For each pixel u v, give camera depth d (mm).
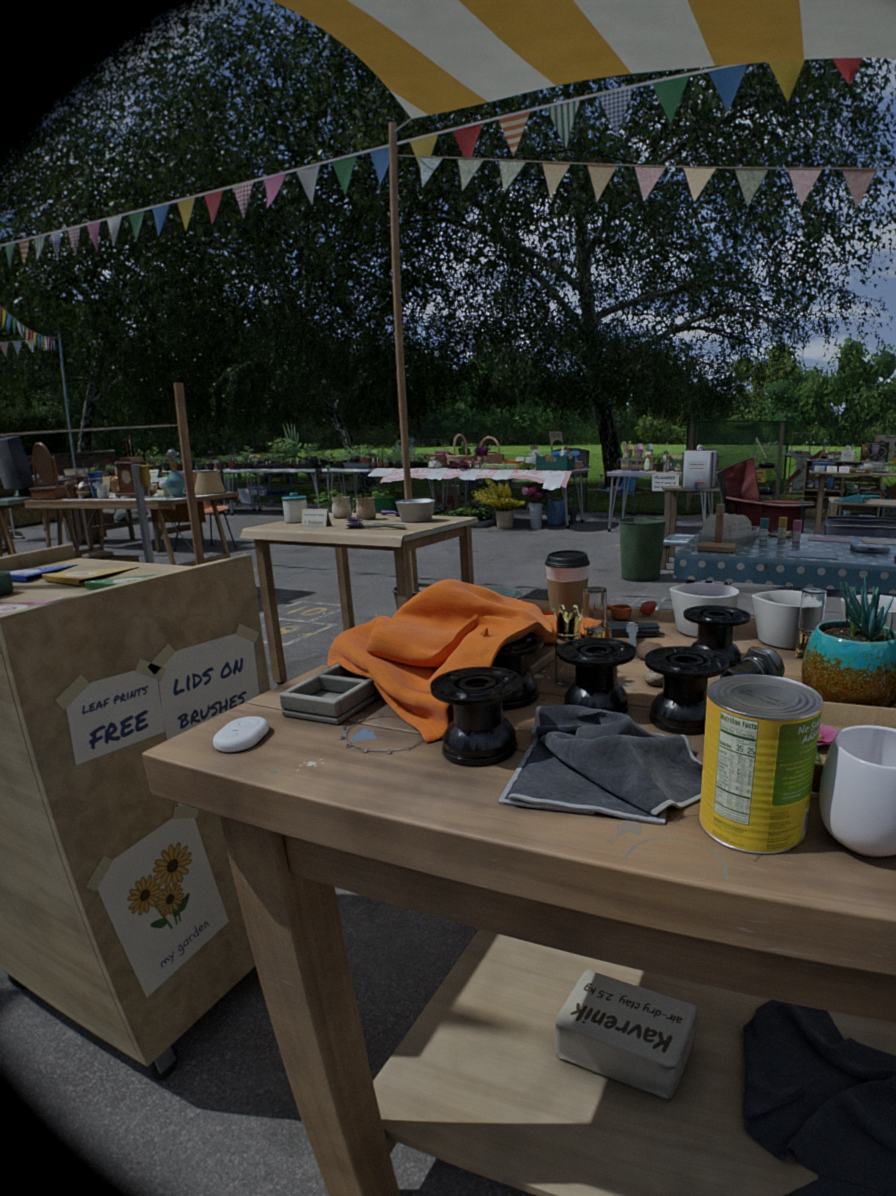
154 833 939
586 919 486
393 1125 795
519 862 436
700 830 449
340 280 9291
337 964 671
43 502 4344
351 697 630
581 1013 895
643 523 4720
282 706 629
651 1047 837
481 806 480
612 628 882
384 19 1906
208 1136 901
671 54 2190
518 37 2038
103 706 848
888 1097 813
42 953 940
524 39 2057
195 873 1018
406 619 768
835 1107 795
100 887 850
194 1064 1033
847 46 2009
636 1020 882
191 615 984
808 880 394
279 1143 907
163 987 956
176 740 578
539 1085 863
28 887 881
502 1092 852
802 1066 879
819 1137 764
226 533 7620
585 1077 877
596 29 1986
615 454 13327
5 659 722
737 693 432
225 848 1081
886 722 585
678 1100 838
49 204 9956
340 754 558
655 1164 747
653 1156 758
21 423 13228
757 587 4699
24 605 844
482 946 1132
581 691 630
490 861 444
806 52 2097
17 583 1029
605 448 13364
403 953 1336
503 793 493
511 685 550
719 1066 889
